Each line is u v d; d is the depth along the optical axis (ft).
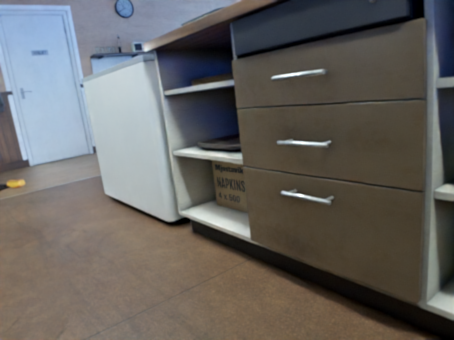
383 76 2.443
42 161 16.201
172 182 5.842
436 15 2.165
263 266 4.335
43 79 15.777
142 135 5.922
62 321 3.683
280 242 3.765
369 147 2.667
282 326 3.197
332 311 3.311
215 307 3.620
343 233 3.063
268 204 3.774
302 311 3.373
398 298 2.839
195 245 5.199
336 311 3.303
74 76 16.549
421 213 2.461
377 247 2.818
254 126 3.653
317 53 2.831
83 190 9.673
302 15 2.825
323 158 3.044
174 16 19.259
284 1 2.979
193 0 19.839
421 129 2.322
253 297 3.711
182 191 5.602
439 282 2.763
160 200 5.970
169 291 4.033
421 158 2.369
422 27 2.157
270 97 3.372
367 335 2.932
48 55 15.768
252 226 4.093
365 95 2.589
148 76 5.363
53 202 8.769
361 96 2.617
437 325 2.780
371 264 2.902
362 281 3.017
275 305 3.524
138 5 17.952
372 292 3.229
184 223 6.165
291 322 3.235
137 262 4.874
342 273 3.177
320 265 3.374
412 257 2.592
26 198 9.581
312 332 3.065
